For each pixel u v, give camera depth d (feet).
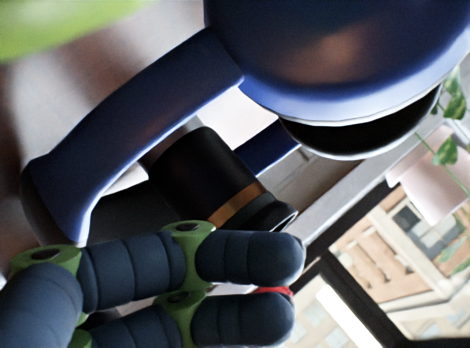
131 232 0.867
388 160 3.271
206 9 0.507
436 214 3.430
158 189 0.749
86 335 0.444
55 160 0.555
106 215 0.852
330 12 0.457
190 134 0.735
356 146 0.870
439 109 3.372
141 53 0.626
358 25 0.452
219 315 0.464
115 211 0.869
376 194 4.237
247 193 0.715
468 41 0.470
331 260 4.115
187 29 0.656
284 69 0.472
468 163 3.393
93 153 0.523
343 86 0.463
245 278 0.468
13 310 0.336
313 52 0.463
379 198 4.228
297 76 0.470
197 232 0.482
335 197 3.199
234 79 0.493
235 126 1.116
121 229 0.857
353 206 4.205
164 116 0.497
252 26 0.478
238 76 0.493
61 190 0.558
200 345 0.471
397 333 3.979
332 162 4.023
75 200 0.550
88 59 0.562
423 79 0.471
